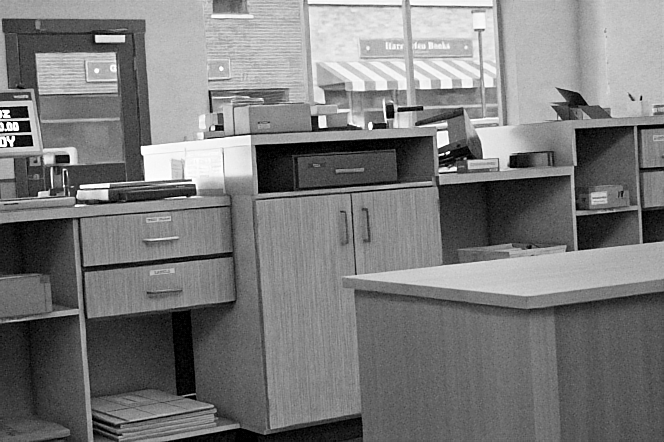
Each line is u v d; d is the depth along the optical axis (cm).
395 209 460.9
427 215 468.3
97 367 479.2
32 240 453.2
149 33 1005.9
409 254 464.3
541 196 522.6
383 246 458.3
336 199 447.9
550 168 498.7
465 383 222.2
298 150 504.2
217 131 467.2
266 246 433.4
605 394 212.8
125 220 424.9
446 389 227.7
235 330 449.9
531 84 1209.4
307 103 487.0
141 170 1002.1
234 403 455.0
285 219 437.2
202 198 439.4
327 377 446.5
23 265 463.8
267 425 436.4
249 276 437.9
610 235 541.0
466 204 547.7
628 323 215.0
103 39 979.9
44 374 453.2
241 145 435.6
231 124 454.7
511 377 210.1
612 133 535.4
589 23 1226.6
